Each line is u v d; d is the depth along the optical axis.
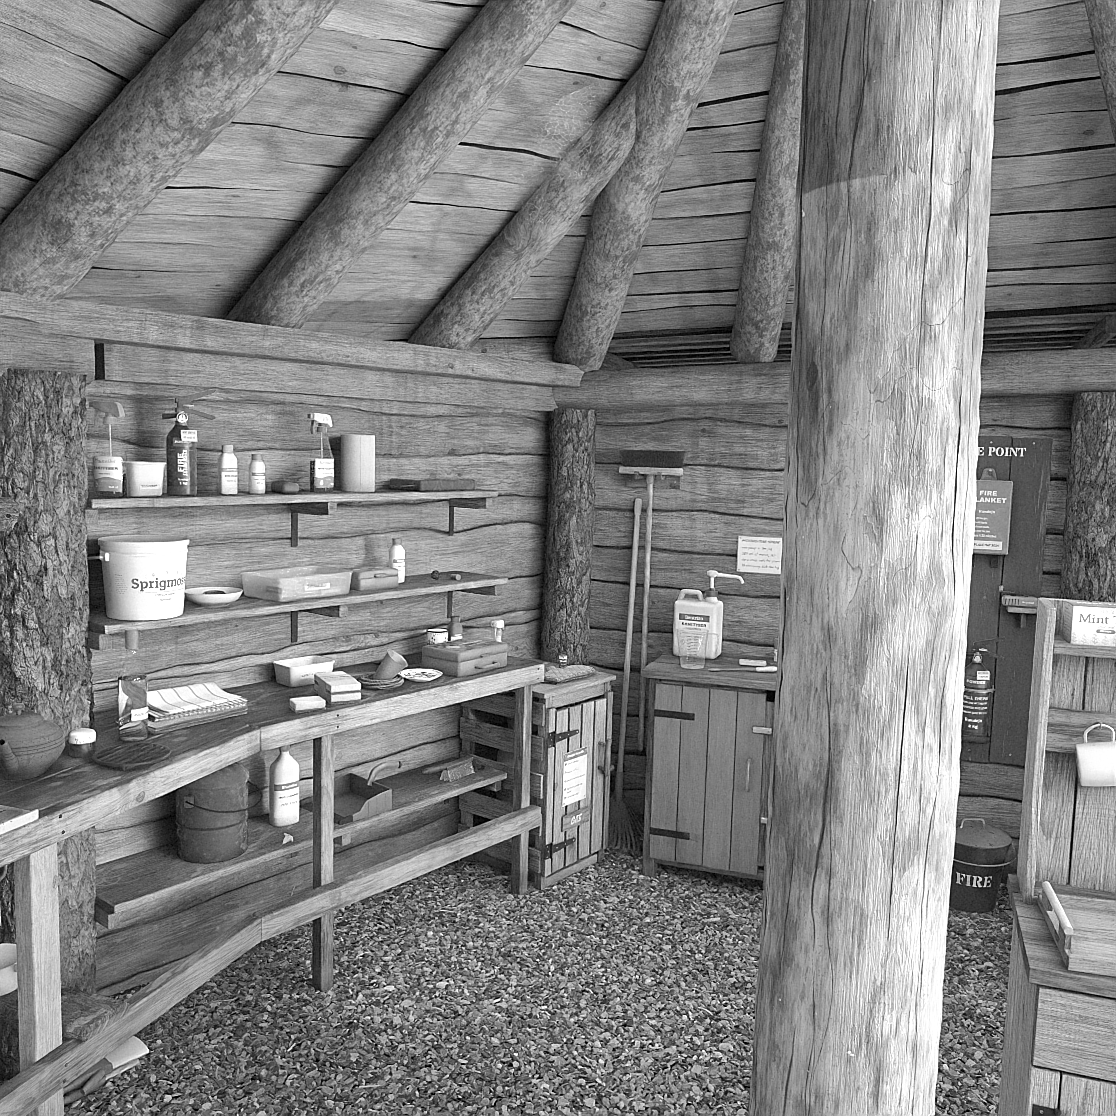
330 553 3.602
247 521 3.326
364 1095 2.679
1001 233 3.453
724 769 3.940
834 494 1.314
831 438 1.311
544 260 3.750
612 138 2.985
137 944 3.154
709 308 4.113
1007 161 3.132
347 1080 2.742
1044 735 1.936
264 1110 2.607
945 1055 2.934
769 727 3.885
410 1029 2.994
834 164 1.276
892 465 1.271
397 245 3.312
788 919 1.432
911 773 1.331
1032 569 3.936
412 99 2.608
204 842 3.036
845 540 1.309
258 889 3.491
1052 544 3.926
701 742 3.961
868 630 1.310
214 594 3.043
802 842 1.398
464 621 4.178
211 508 3.227
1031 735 2.012
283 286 3.044
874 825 1.339
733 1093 2.744
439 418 3.961
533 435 4.391
